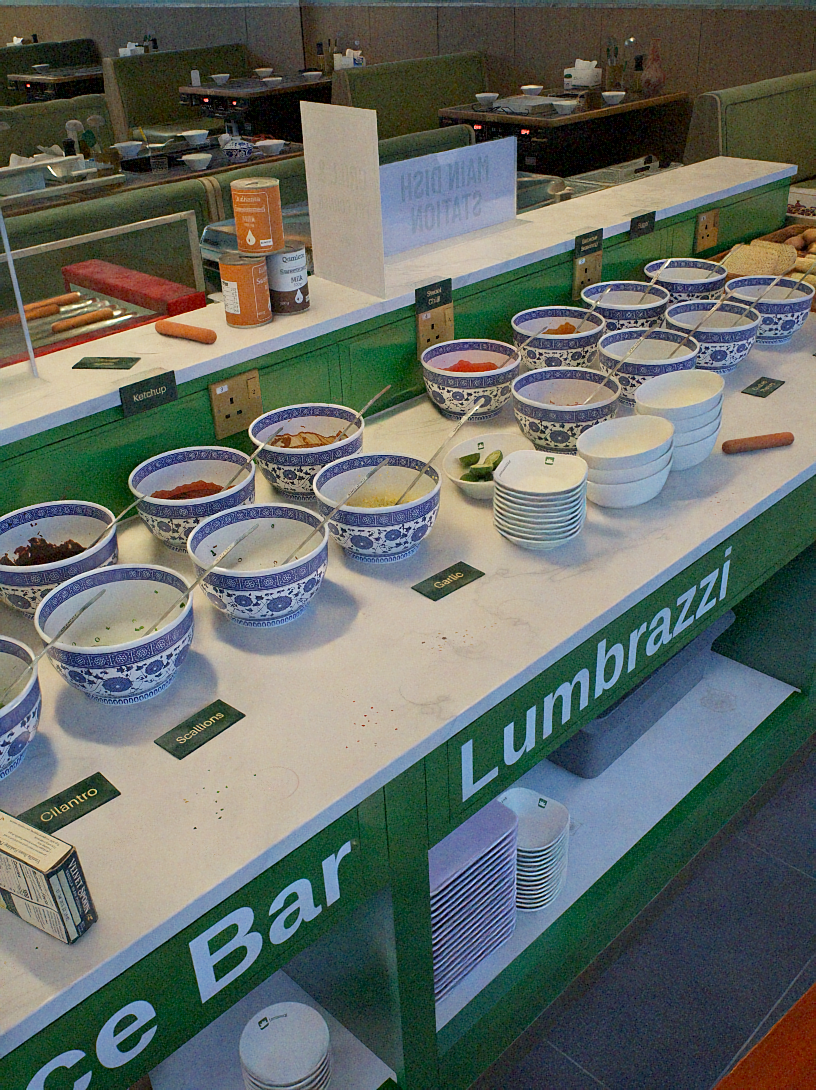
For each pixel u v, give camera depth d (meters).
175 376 1.496
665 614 1.428
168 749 1.082
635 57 5.960
